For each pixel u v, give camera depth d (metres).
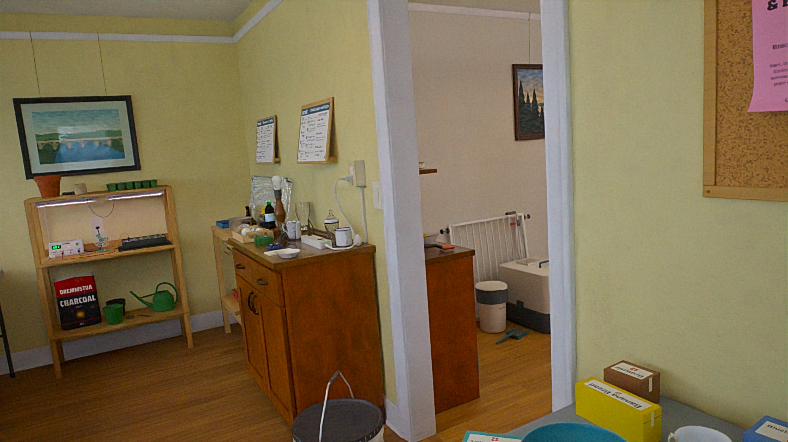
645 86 1.165
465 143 3.872
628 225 1.255
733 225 1.040
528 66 4.084
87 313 3.584
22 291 3.581
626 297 1.288
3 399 3.149
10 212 3.504
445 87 3.736
